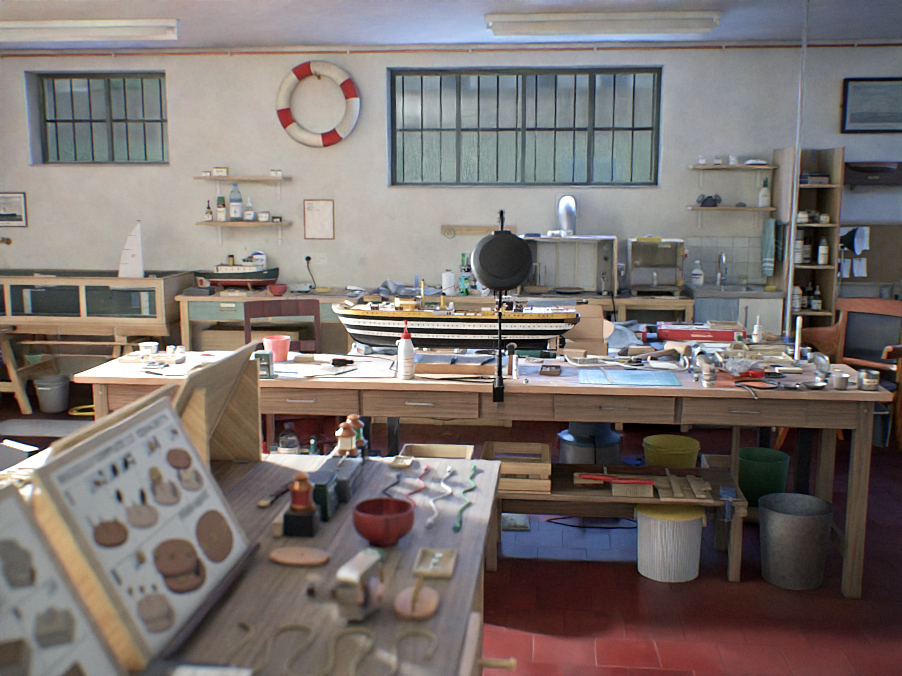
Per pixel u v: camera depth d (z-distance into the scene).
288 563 1.785
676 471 3.949
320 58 6.435
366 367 3.828
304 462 2.454
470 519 2.035
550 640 3.233
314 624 1.547
